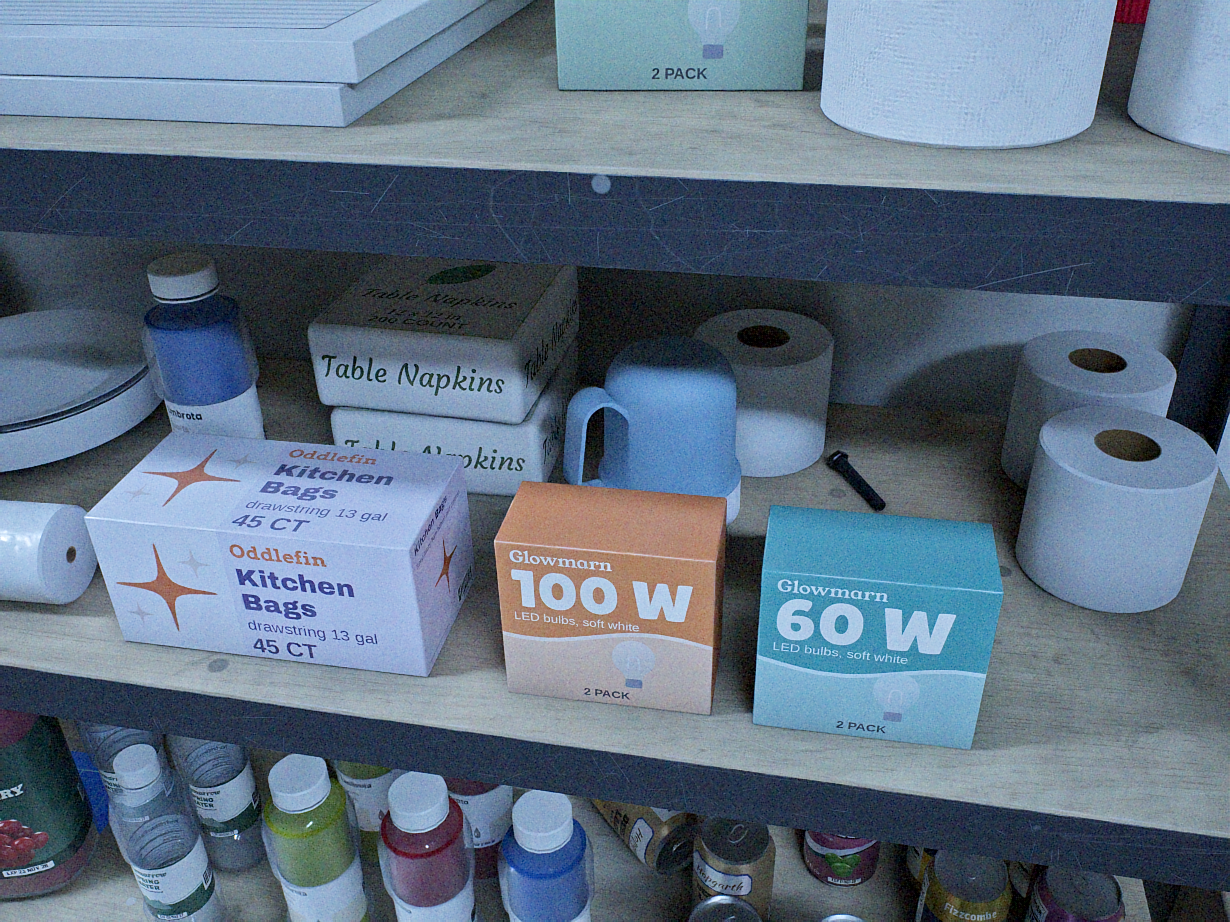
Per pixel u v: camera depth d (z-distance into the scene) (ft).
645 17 1.804
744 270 1.556
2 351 3.316
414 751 2.228
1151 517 2.275
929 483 2.865
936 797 2.008
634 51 1.834
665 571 2.009
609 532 2.059
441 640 2.348
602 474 2.528
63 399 3.051
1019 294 3.050
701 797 2.130
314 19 1.804
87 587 2.558
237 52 1.695
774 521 2.079
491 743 2.170
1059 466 2.344
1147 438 2.422
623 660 2.140
